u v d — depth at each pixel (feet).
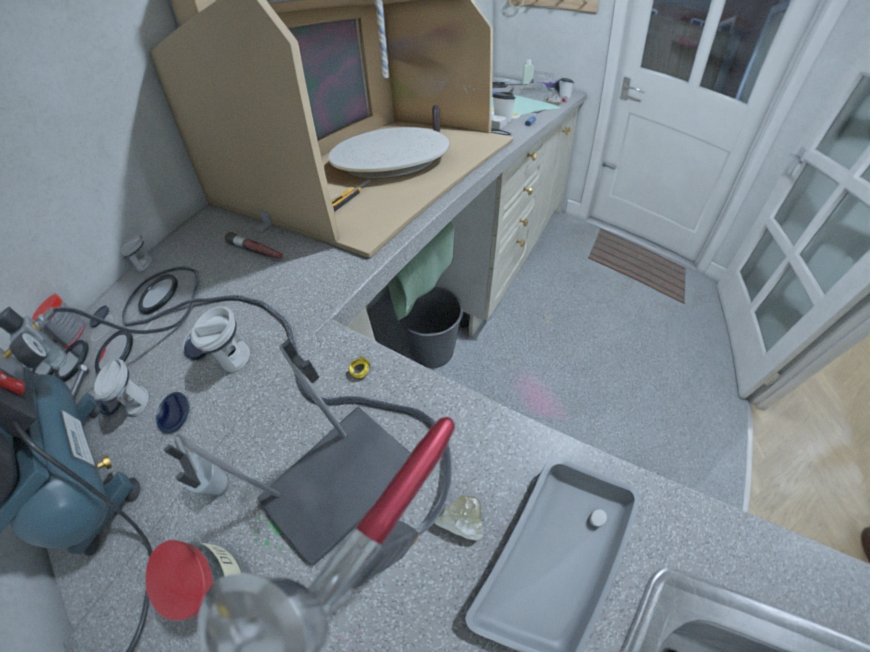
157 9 1.134
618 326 4.989
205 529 0.823
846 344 2.165
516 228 4.114
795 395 3.633
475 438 1.044
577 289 5.559
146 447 1.003
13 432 0.485
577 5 3.574
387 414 1.115
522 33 4.538
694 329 4.826
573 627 0.605
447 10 1.928
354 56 2.280
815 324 2.412
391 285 2.162
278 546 0.815
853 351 3.955
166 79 1.387
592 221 6.921
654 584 0.639
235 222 2.045
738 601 0.528
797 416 3.386
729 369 4.211
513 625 0.642
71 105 1.034
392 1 1.908
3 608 0.395
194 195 2.191
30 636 0.402
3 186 0.887
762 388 3.490
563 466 0.902
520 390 4.410
